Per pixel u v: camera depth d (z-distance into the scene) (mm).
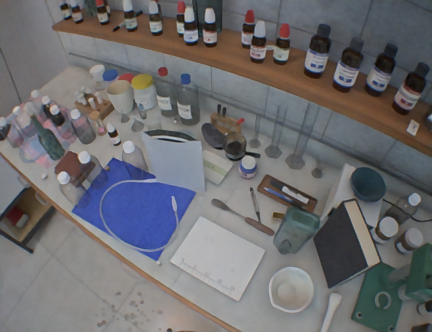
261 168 813
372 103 487
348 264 499
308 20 533
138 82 889
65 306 1321
